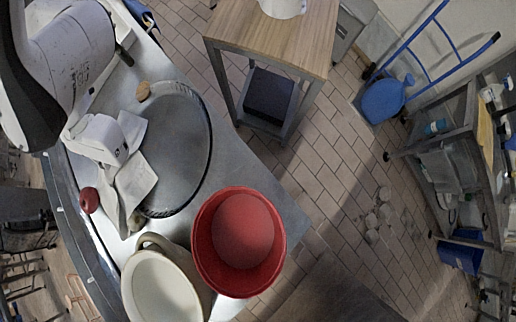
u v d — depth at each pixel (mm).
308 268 1234
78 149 250
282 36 473
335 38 1132
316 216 1268
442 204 966
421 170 1025
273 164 1300
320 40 473
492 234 468
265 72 1100
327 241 1251
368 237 1186
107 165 309
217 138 399
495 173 430
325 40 473
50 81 80
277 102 1081
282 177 1292
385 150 1311
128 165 367
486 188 462
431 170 820
